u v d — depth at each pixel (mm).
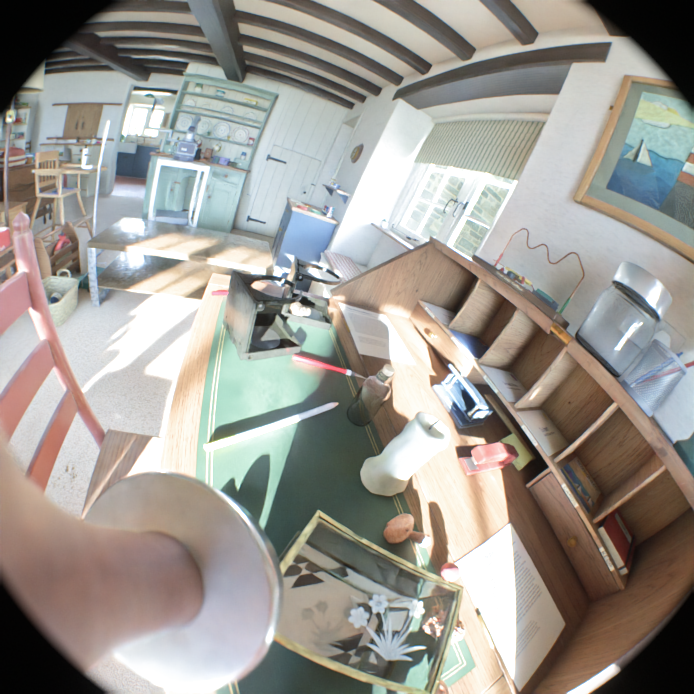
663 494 217
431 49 904
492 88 800
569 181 490
